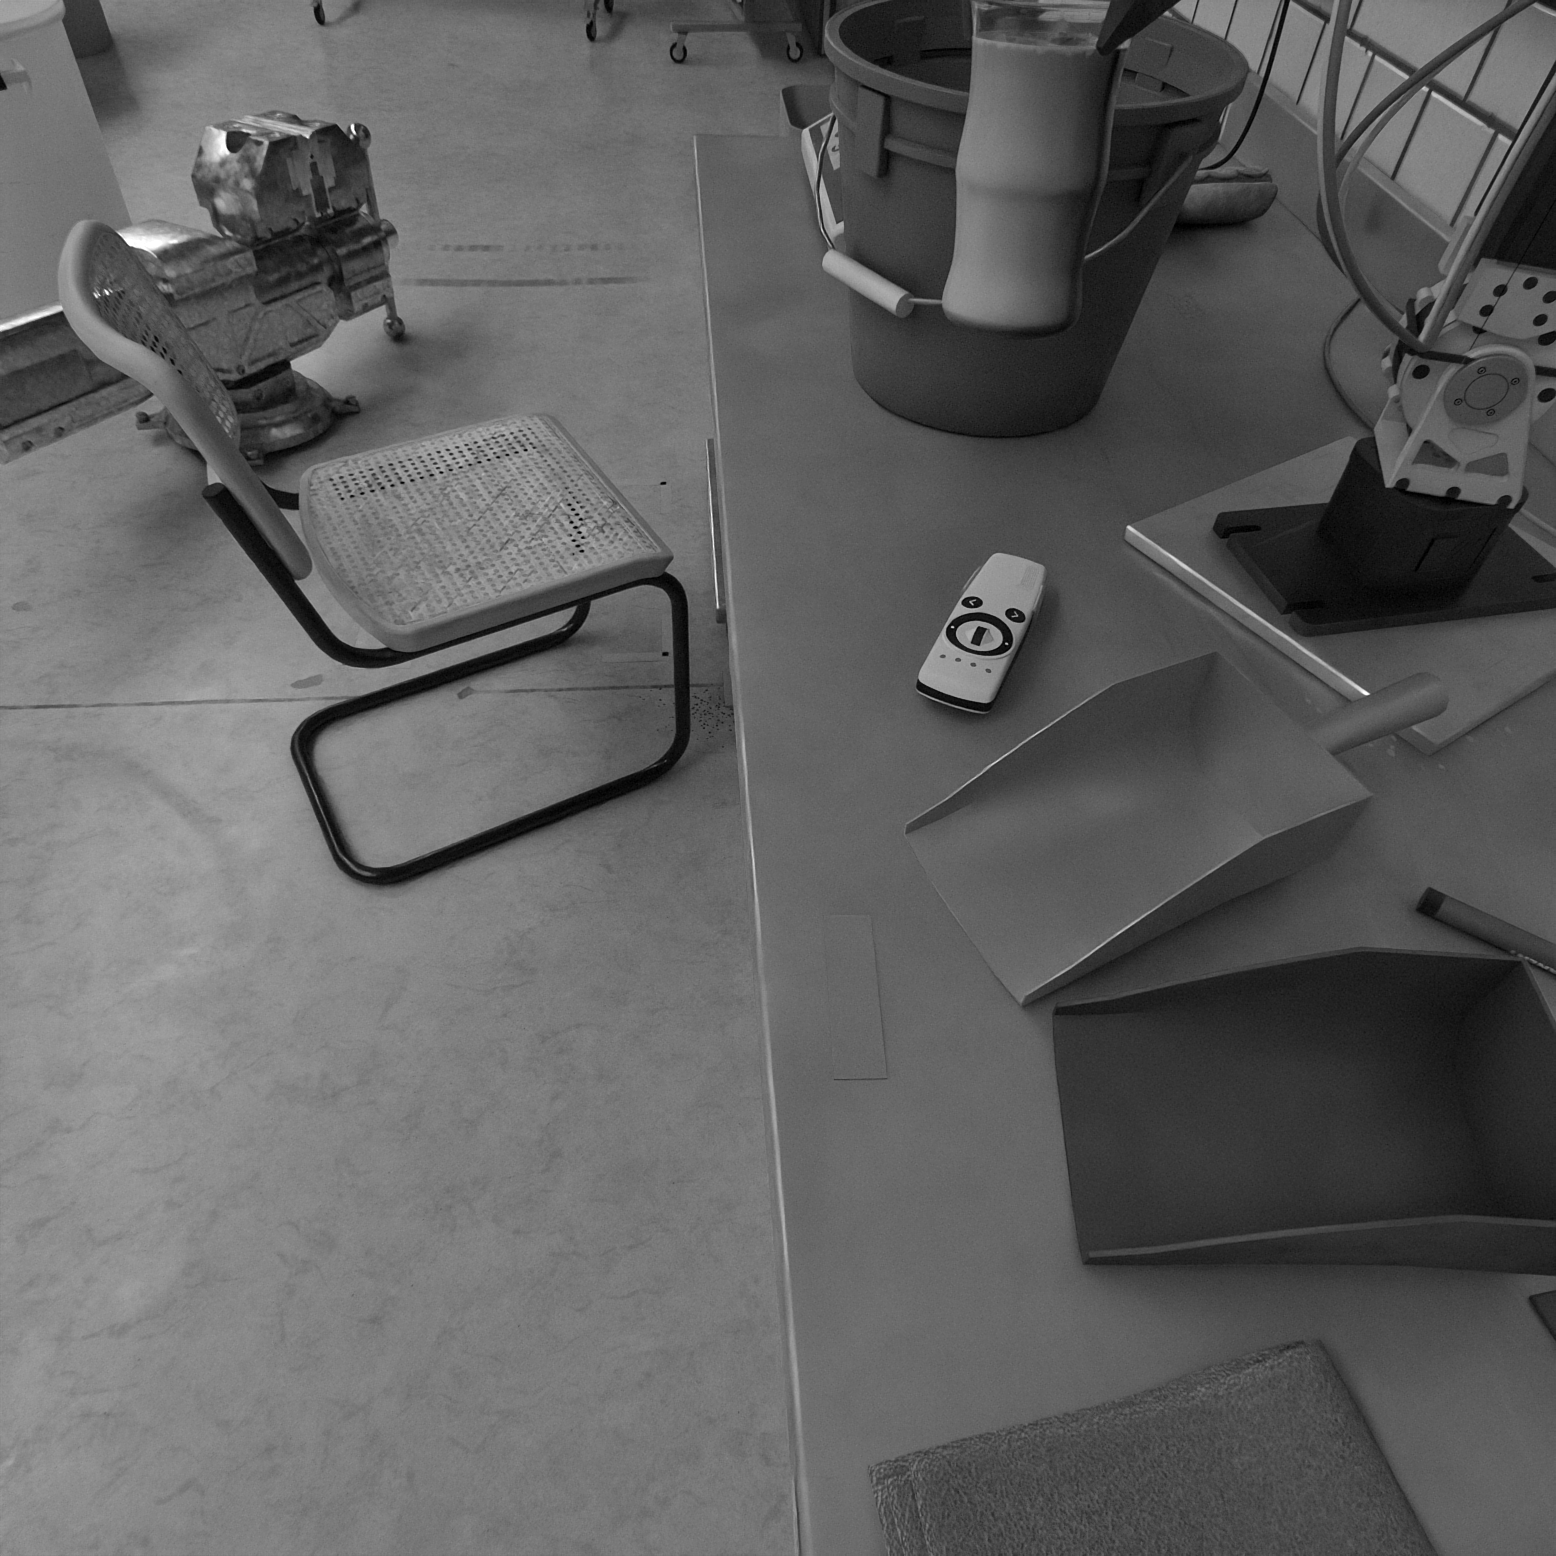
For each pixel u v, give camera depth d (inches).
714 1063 57.39
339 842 65.05
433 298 117.11
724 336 37.54
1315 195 46.12
